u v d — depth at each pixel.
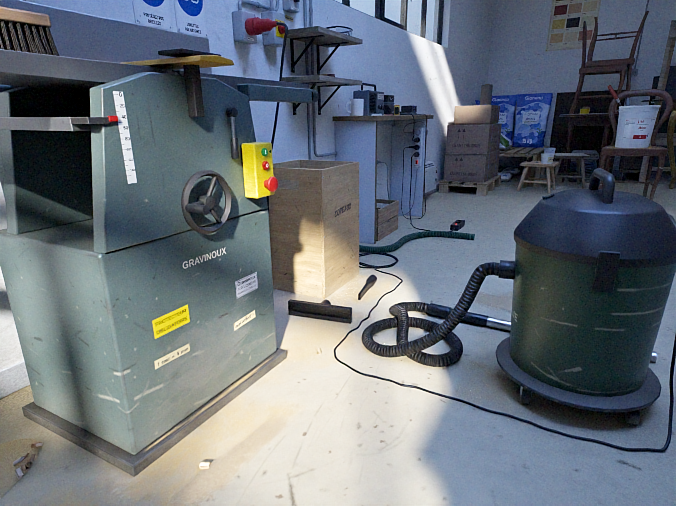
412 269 2.251
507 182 5.081
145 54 1.175
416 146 3.231
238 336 1.240
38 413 1.144
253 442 1.061
